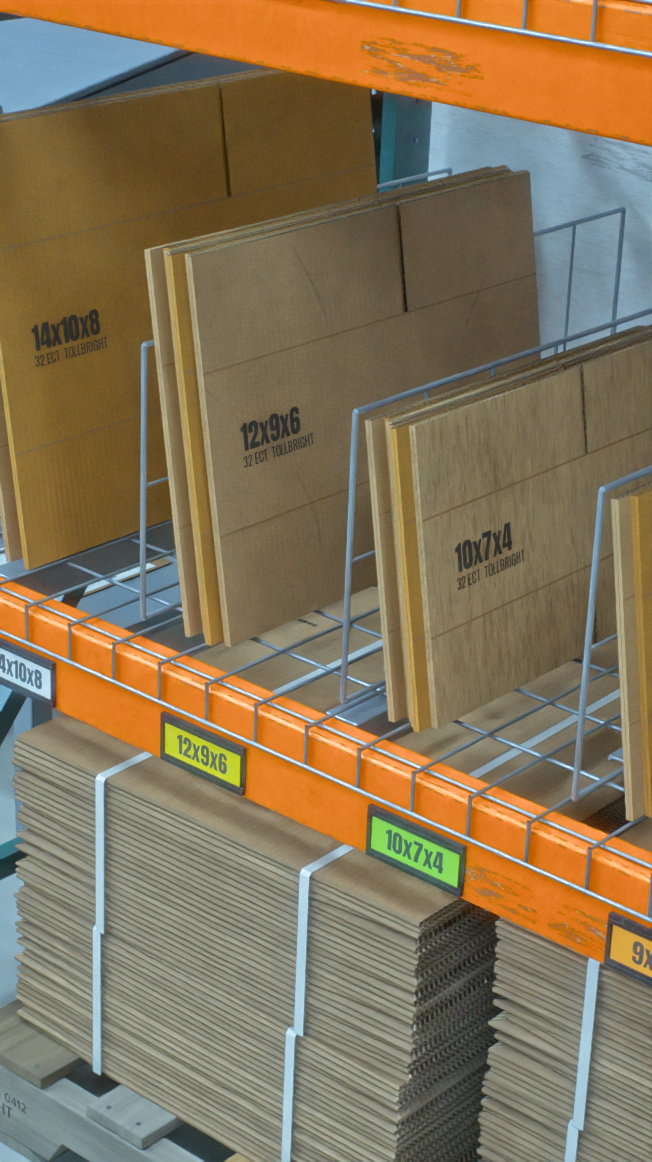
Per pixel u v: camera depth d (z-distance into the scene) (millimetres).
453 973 2299
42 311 2446
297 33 1950
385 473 2119
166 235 2567
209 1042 2466
